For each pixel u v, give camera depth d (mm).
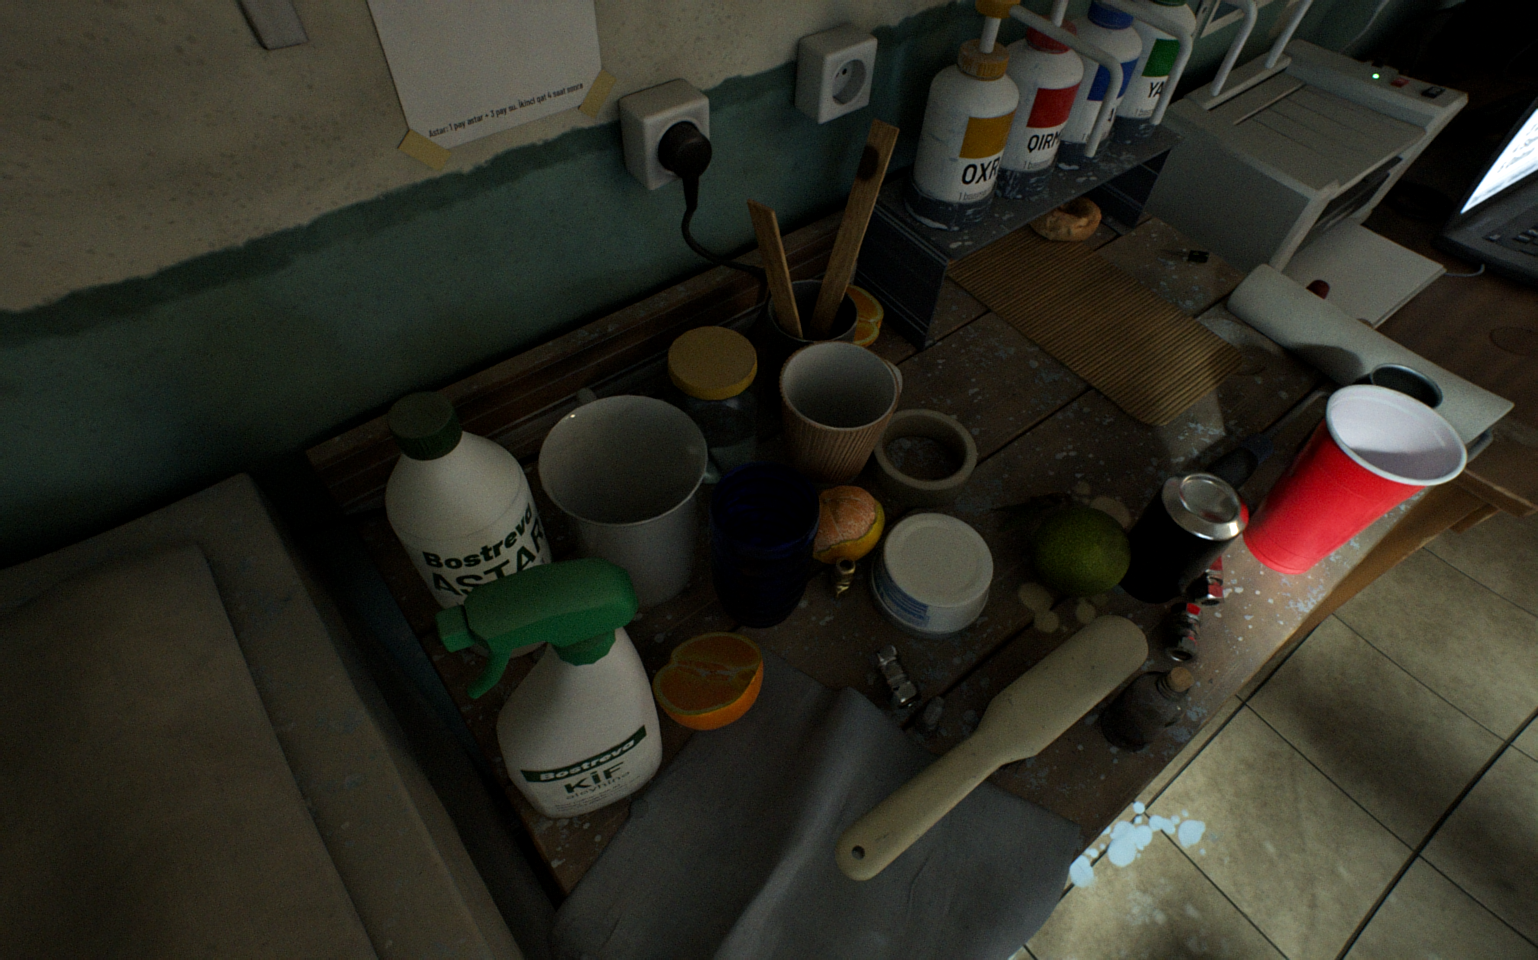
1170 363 872
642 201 709
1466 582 1792
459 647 375
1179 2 791
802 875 557
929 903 552
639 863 556
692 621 665
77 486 563
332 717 504
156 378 545
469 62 536
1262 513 715
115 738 457
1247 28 678
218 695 482
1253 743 1546
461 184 592
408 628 904
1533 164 1256
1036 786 603
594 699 446
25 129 436
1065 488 769
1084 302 923
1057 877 565
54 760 461
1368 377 720
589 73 596
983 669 655
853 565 655
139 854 427
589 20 569
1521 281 1188
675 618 666
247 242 524
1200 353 884
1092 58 608
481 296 669
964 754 544
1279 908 1378
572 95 599
